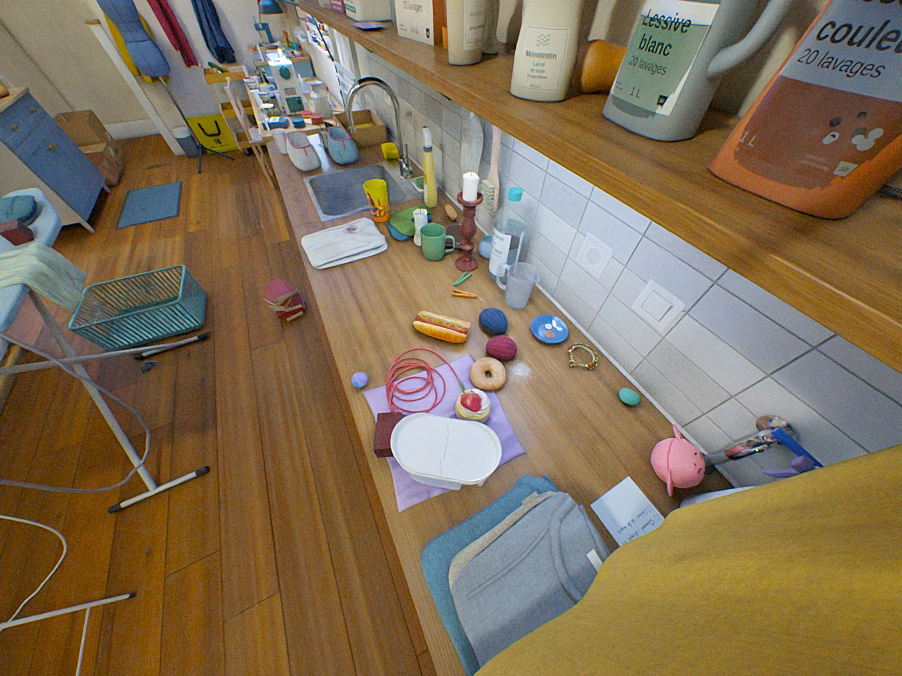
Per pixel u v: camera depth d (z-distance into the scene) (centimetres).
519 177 82.1
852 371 38.2
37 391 167.3
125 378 173.0
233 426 156.2
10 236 100.6
